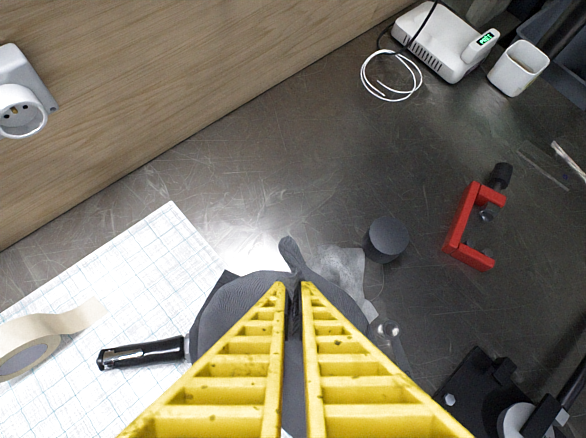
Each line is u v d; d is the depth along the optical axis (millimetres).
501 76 793
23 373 507
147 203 626
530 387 572
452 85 807
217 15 519
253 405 76
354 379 85
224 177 661
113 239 595
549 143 772
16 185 497
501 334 601
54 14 374
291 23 642
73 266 571
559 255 669
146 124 583
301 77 771
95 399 505
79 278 565
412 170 708
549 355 595
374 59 813
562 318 622
